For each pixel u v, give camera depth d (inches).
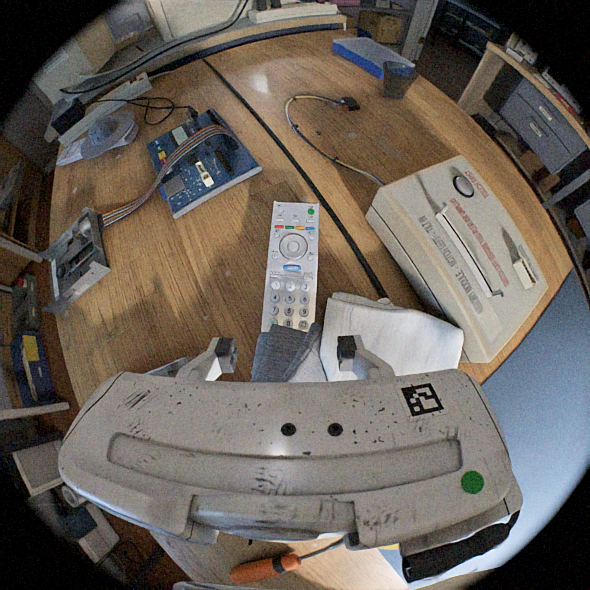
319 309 10.01
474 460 2.38
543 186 38.77
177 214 10.68
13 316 36.72
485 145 12.44
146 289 10.28
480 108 42.99
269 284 9.28
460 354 7.93
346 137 12.10
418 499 2.11
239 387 4.12
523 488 7.29
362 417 3.44
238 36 15.18
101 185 11.87
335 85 13.44
